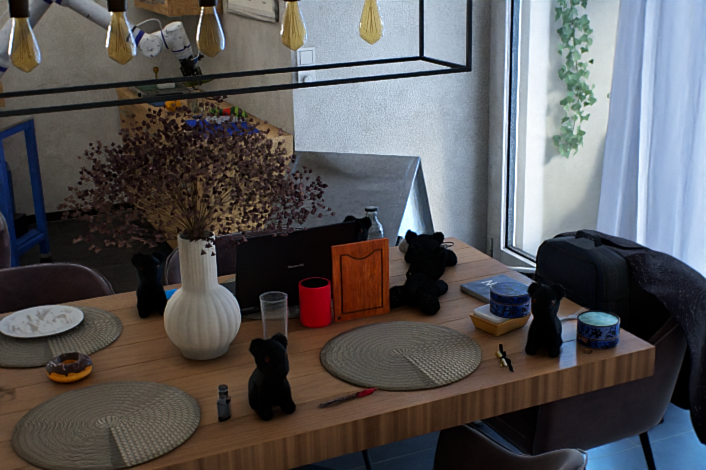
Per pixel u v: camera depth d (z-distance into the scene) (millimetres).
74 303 2657
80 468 1839
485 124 4914
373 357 2273
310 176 3756
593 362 2229
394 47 4587
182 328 2226
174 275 2902
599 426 2507
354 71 4536
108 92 5979
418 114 4739
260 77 4822
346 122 4590
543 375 2177
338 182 3707
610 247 2755
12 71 5716
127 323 2514
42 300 2841
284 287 2542
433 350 2302
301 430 1963
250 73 2359
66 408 2070
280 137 4466
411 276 2576
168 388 2147
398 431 2052
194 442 1928
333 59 4476
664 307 2702
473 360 2243
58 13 5734
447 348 2309
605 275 2556
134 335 2439
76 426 1995
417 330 2416
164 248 5489
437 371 2194
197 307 2226
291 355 2303
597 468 3199
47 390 2161
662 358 2527
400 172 3679
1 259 3867
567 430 2456
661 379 2553
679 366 2600
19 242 4948
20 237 5028
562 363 2225
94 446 1916
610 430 2536
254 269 2472
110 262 5284
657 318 2724
